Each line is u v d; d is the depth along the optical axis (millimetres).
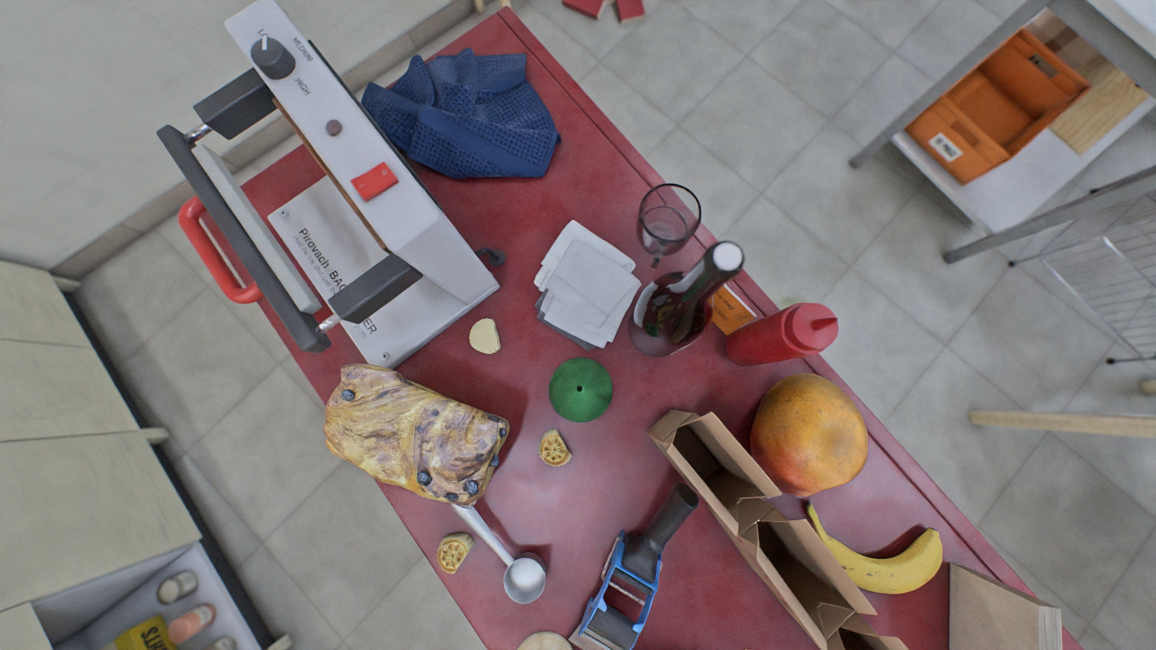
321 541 1384
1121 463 1395
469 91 574
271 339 1504
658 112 1641
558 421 542
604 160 605
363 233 569
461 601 507
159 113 1314
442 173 604
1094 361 1454
